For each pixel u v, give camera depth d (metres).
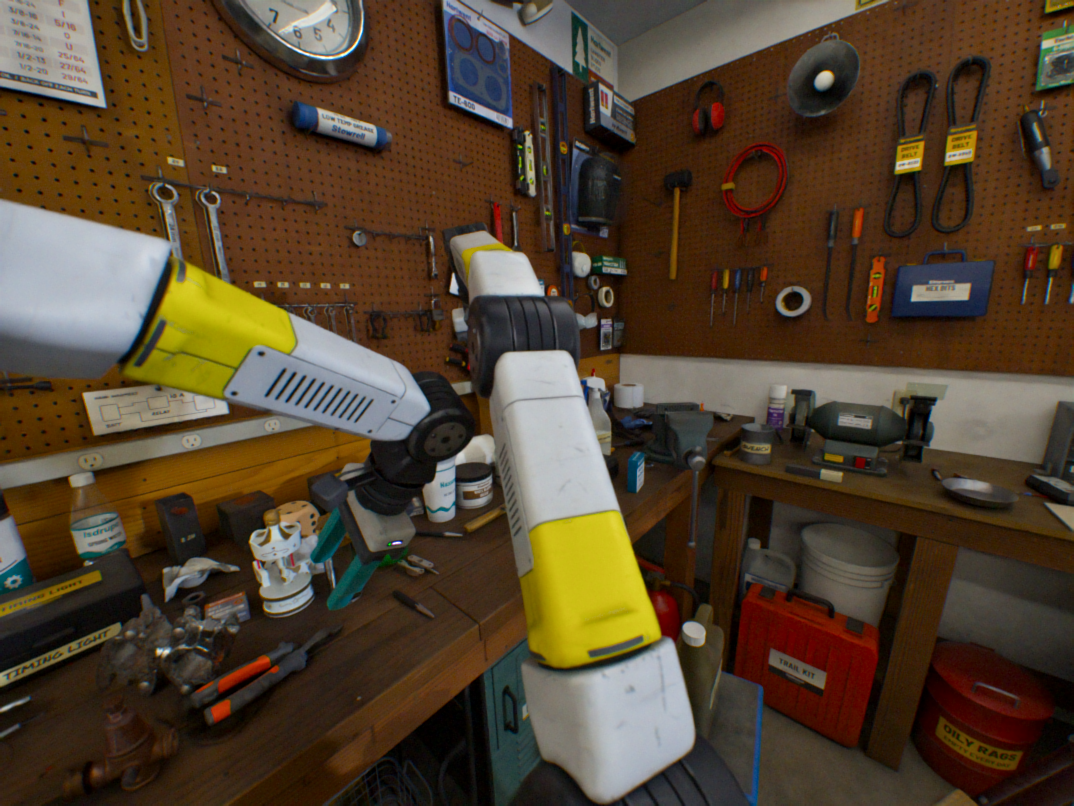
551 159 1.625
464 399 1.449
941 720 1.136
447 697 0.632
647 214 1.939
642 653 0.256
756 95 1.543
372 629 0.628
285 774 0.432
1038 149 1.060
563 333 0.374
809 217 1.507
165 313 0.213
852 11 1.319
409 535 0.434
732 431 1.593
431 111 1.215
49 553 0.737
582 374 1.444
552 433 0.325
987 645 1.381
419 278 1.255
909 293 1.306
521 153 1.455
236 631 0.524
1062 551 0.867
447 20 1.166
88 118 0.705
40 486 0.719
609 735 0.223
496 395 0.357
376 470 0.410
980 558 1.360
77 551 0.708
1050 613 1.255
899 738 1.155
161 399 0.824
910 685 1.116
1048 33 1.011
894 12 1.234
